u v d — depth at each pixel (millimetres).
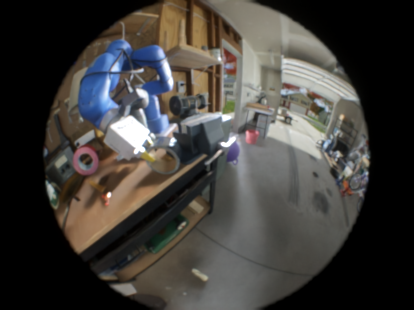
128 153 166
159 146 206
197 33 555
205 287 293
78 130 247
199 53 406
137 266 283
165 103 834
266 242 588
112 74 93
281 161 1570
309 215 652
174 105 695
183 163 287
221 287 287
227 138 1024
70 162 169
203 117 270
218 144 270
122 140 148
